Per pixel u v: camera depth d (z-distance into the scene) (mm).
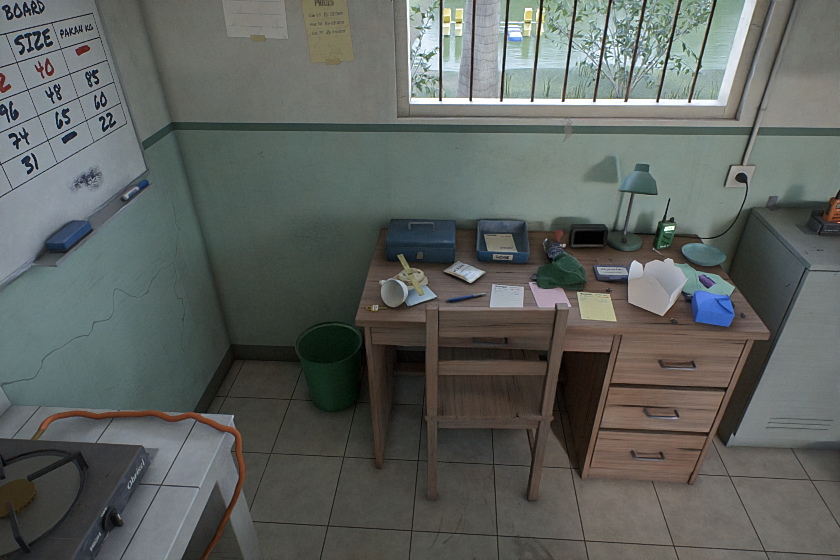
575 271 1823
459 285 1840
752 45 1781
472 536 1889
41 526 961
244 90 1949
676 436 1913
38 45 1369
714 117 1915
